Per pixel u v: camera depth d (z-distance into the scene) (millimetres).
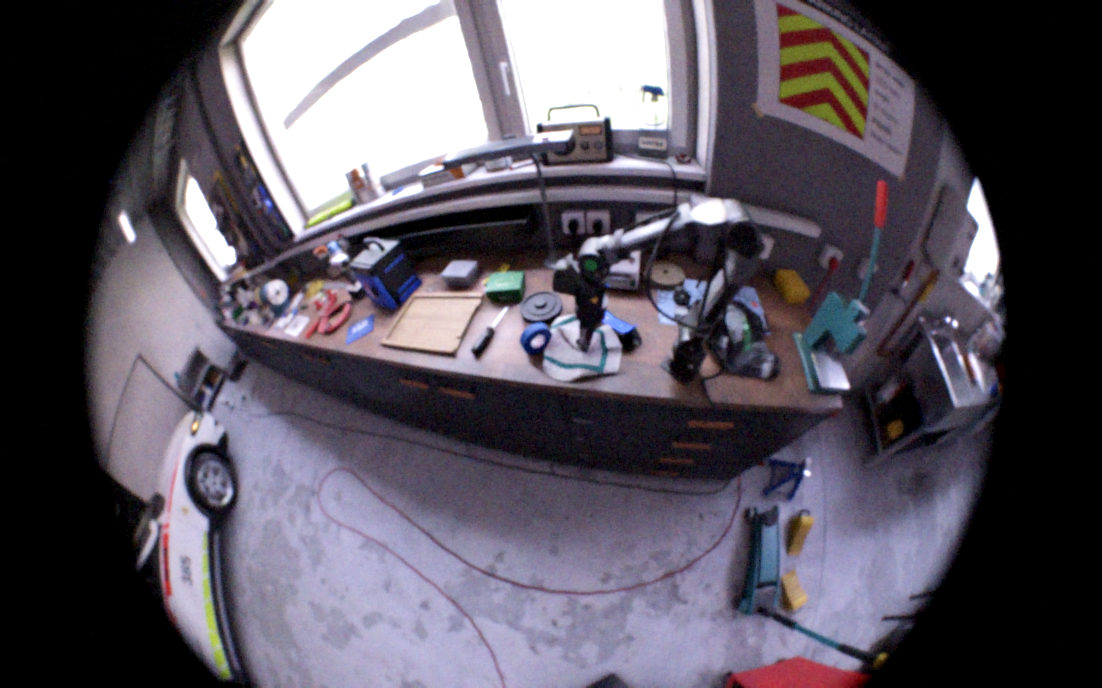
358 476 1555
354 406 1949
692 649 665
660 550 1071
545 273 992
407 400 1241
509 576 1108
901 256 414
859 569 479
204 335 2484
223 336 2953
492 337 838
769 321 692
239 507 1337
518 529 1268
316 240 1278
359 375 1177
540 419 958
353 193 1090
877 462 828
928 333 436
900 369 818
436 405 1157
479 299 950
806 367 552
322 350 1026
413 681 643
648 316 787
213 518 941
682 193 735
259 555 1055
